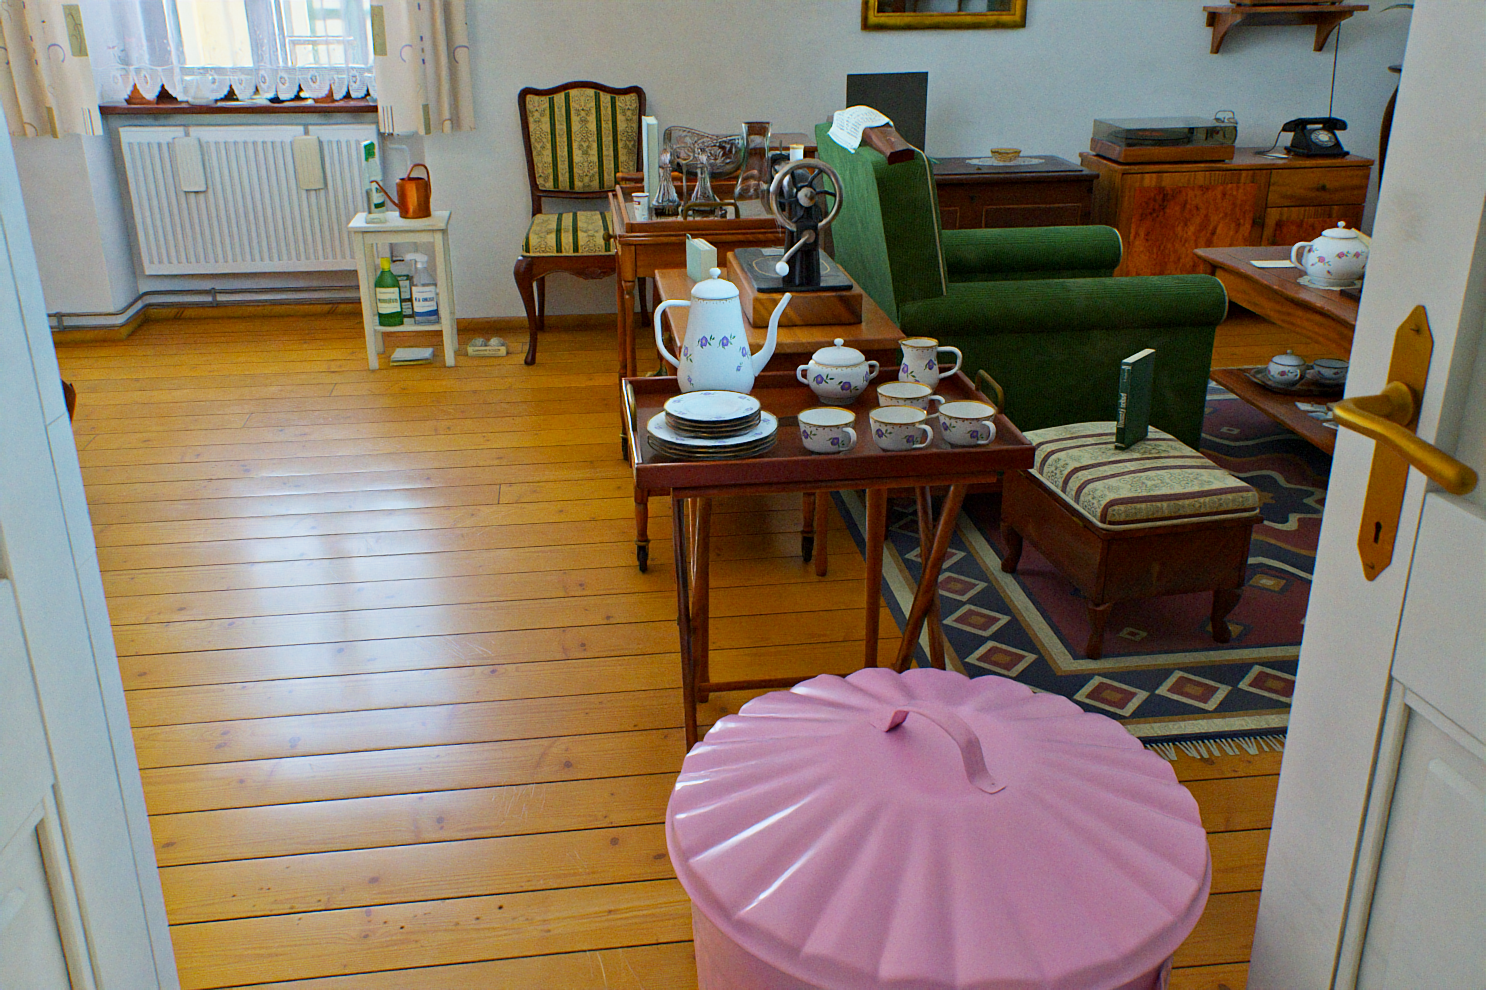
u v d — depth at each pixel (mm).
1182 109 5236
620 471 3744
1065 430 2963
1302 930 1087
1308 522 3377
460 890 2071
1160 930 1067
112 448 3927
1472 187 843
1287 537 3291
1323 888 1055
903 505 3487
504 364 4728
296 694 2621
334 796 2304
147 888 972
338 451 3901
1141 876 1113
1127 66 5145
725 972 1159
